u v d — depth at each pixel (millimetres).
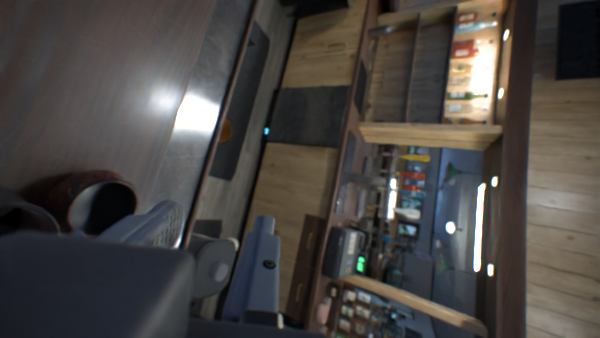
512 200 1575
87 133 302
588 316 1493
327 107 2053
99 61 306
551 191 1714
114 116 326
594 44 1578
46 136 272
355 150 2261
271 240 105
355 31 2167
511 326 1429
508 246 1529
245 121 2110
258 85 2217
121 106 332
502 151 1686
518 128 1660
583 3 1664
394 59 2520
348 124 1942
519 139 1637
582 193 1649
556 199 1692
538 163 1784
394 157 1975
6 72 243
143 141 363
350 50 2128
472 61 2161
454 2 2161
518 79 1748
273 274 83
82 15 288
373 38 2425
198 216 1759
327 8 2303
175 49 393
